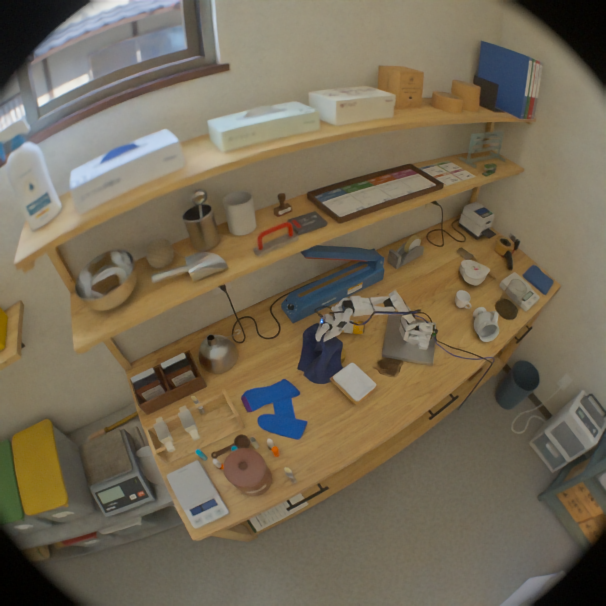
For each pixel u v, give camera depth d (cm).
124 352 113.5
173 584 122.0
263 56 70.8
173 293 80.0
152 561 130.1
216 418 102.8
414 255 146.6
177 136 75.9
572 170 105.9
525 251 154.2
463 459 166.8
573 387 147.9
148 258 82.5
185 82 66.2
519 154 129.7
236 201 93.0
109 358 110.9
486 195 162.6
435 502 152.2
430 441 176.6
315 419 103.0
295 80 80.7
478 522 139.8
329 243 135.3
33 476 83.8
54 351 93.6
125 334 108.7
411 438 162.6
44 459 89.5
